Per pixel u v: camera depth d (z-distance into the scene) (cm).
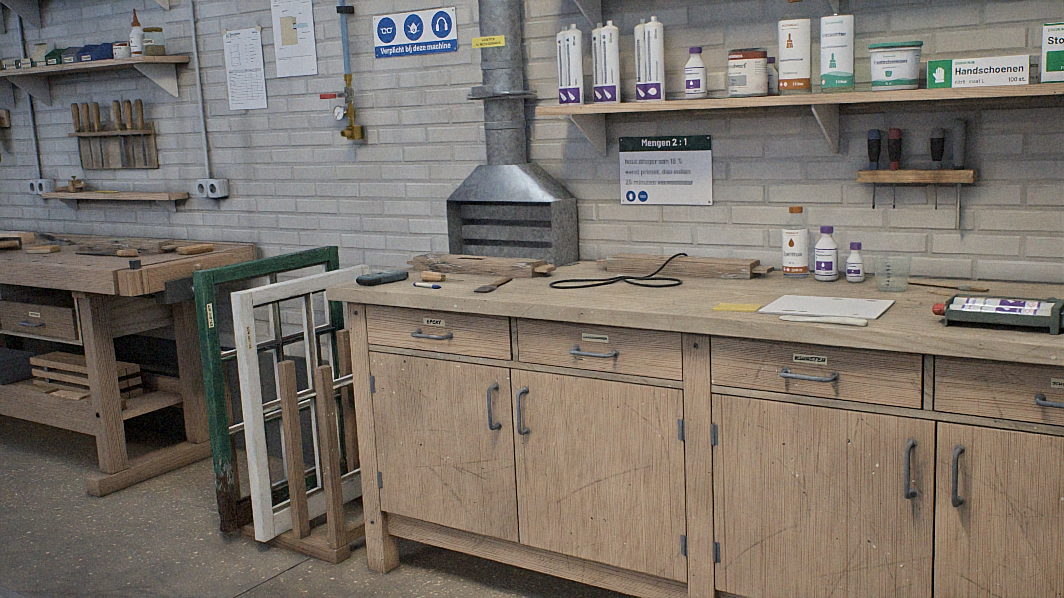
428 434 296.9
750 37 287.3
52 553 344.0
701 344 243.3
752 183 294.5
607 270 305.9
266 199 407.0
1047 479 206.1
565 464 271.6
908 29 264.0
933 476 218.6
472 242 348.7
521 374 274.6
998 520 212.7
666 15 299.9
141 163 444.1
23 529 365.8
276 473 410.3
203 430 431.1
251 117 403.7
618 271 303.9
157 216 446.4
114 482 397.6
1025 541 210.4
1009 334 207.1
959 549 218.2
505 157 321.8
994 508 212.7
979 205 261.9
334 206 386.7
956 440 214.6
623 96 312.4
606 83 295.8
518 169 319.5
